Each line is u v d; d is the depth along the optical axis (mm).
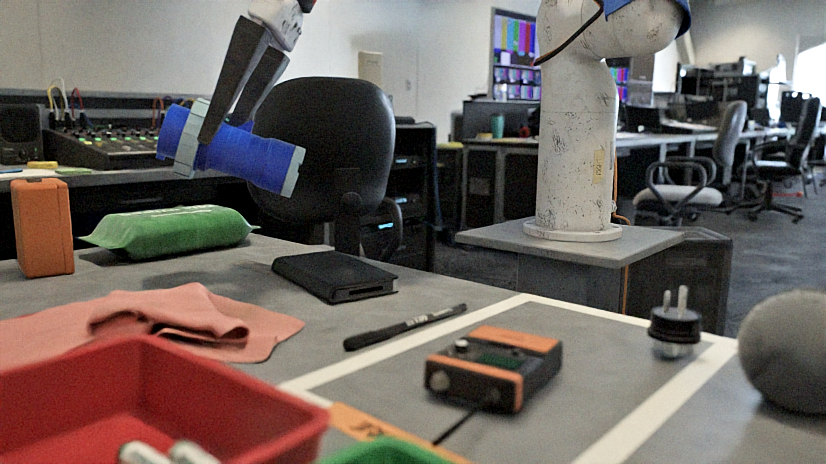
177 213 851
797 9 11000
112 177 1811
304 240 2602
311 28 5610
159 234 804
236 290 683
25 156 2023
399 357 501
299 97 1472
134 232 784
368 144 1611
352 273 686
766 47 11382
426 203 3022
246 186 2933
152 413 390
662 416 407
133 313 518
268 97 1462
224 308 604
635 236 824
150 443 362
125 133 2147
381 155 1660
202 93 4919
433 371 425
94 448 356
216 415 351
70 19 4161
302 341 534
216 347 511
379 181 1697
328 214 1598
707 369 483
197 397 361
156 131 2335
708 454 363
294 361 491
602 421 401
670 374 475
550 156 800
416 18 6587
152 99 4055
